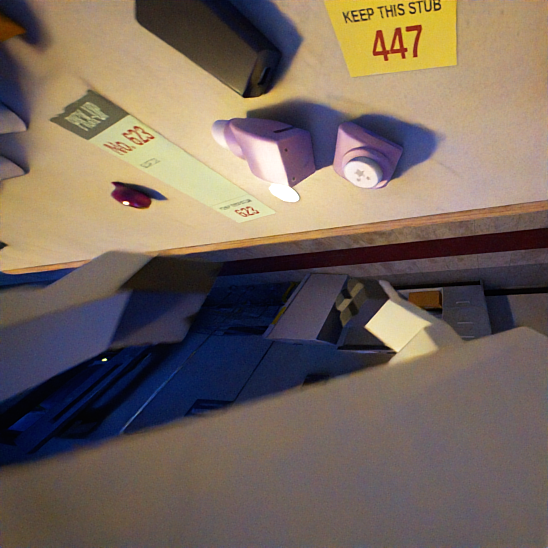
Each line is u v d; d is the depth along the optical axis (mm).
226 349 2508
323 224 216
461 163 149
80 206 199
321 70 104
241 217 208
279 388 2003
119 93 115
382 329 67
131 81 110
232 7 82
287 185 129
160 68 105
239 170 158
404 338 65
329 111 121
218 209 198
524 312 2114
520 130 128
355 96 114
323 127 129
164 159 151
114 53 100
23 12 89
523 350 61
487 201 182
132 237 246
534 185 165
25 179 171
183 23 80
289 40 95
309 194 179
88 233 241
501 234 1424
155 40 96
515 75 104
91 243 261
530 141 134
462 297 1973
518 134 130
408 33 92
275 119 125
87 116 125
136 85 111
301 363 2164
